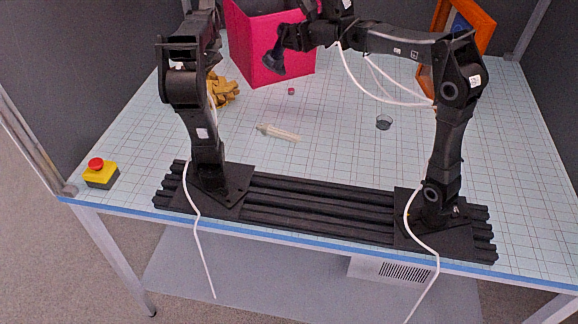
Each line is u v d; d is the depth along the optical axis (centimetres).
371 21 83.3
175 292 157.3
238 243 173.6
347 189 102.5
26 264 191.1
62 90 102.1
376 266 151.7
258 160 114.9
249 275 162.7
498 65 152.3
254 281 160.8
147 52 142.2
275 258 168.4
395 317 150.6
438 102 72.9
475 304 154.4
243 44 133.2
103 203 103.4
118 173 109.4
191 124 80.5
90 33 109.8
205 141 86.5
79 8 103.9
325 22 90.8
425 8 148.6
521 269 90.3
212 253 170.0
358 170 112.3
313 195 103.6
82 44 107.1
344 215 97.4
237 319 172.5
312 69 145.6
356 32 82.5
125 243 199.7
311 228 94.1
